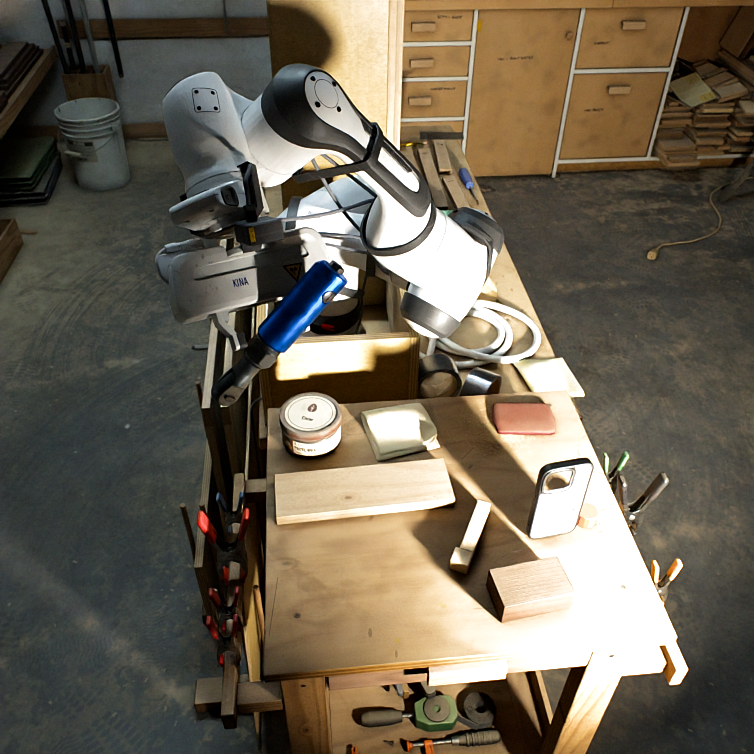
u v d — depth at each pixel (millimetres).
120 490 2251
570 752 1304
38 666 1822
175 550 2088
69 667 1821
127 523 2157
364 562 1049
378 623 977
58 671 1813
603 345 2830
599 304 3038
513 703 1567
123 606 1951
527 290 3108
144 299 3018
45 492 2241
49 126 4122
